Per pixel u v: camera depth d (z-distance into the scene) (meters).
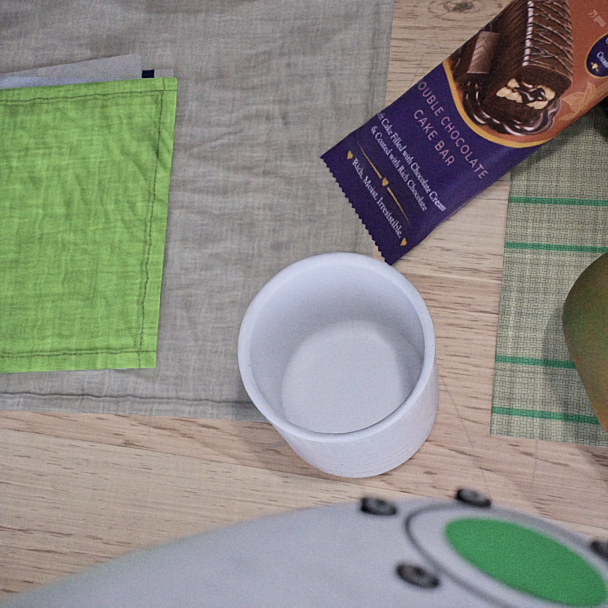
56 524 0.475
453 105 0.477
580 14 0.451
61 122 0.558
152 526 0.465
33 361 0.505
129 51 0.574
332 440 0.371
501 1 0.539
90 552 0.466
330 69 0.543
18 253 0.531
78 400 0.496
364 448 0.387
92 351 0.501
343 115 0.530
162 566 0.091
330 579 0.091
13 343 0.510
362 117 0.528
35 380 0.505
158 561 0.093
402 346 0.458
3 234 0.537
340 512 0.111
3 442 0.496
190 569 0.091
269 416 0.378
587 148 0.494
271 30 0.561
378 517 0.109
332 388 0.461
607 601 0.102
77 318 0.509
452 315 0.476
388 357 0.460
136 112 0.552
